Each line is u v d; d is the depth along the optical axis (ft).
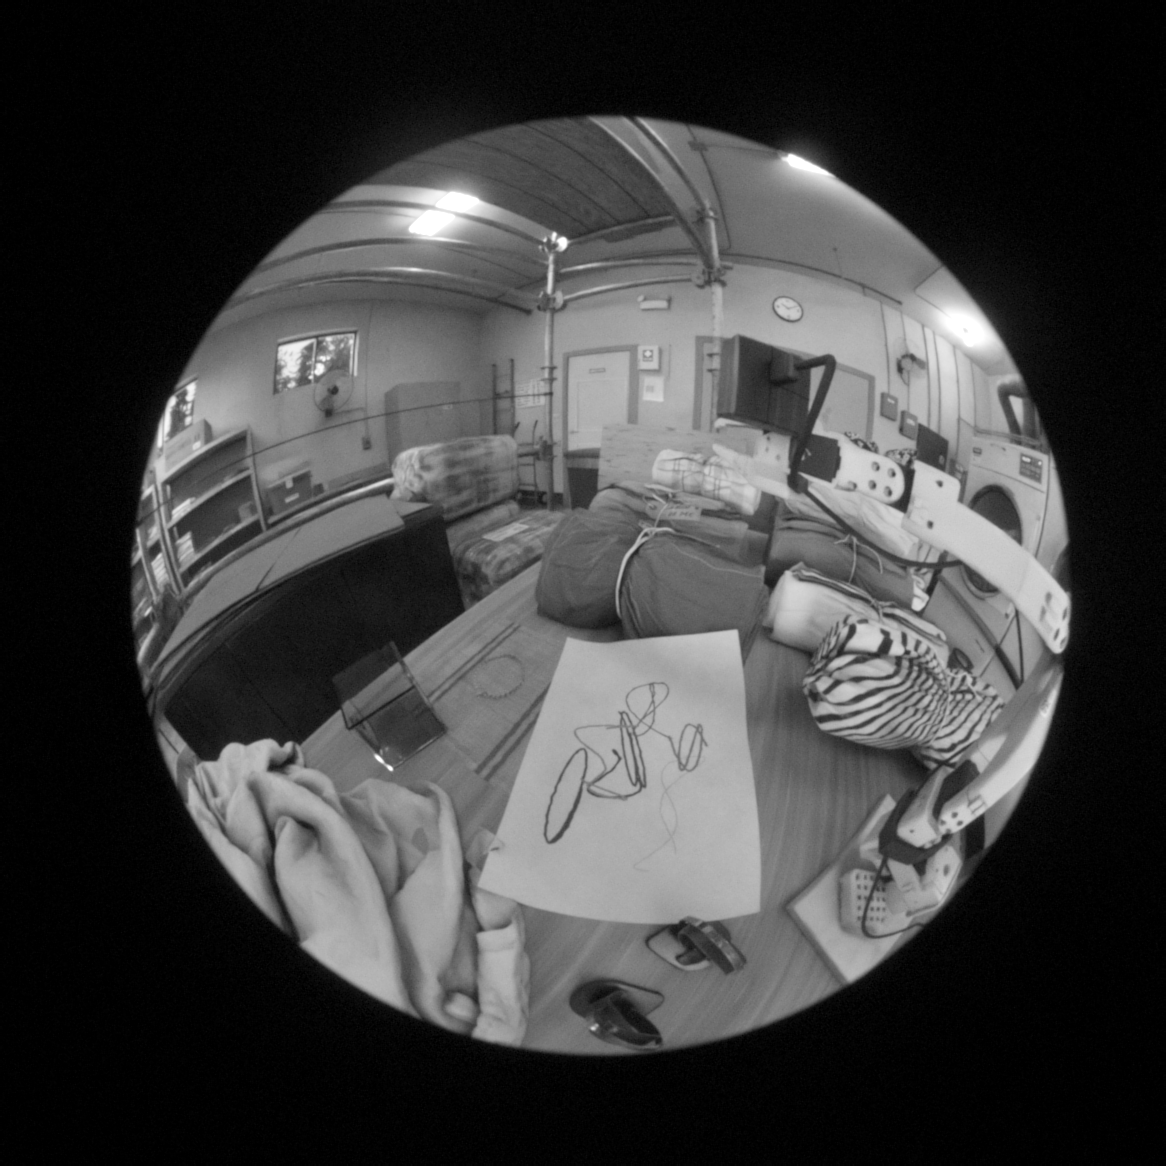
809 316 4.320
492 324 9.092
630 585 1.074
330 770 0.489
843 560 1.219
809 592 1.056
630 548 1.093
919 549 1.878
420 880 0.274
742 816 0.527
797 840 0.414
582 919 0.310
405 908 0.176
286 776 0.316
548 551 1.298
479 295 5.815
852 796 0.463
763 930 0.202
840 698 0.565
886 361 3.555
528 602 1.414
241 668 0.581
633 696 0.933
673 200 0.747
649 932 0.272
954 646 2.440
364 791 0.473
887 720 0.452
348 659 1.351
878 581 1.102
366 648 1.489
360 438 7.088
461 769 0.650
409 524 1.677
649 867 0.437
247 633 0.626
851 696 0.537
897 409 4.119
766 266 3.748
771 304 4.749
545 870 0.424
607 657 1.090
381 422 7.636
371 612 1.502
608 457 4.389
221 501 2.346
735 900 0.309
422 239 1.192
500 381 10.635
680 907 0.319
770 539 1.719
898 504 0.270
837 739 0.668
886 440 5.084
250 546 1.445
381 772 0.564
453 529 3.071
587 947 0.237
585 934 0.271
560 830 0.529
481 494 3.250
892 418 4.409
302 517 2.100
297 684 0.959
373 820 0.386
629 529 1.105
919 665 0.453
